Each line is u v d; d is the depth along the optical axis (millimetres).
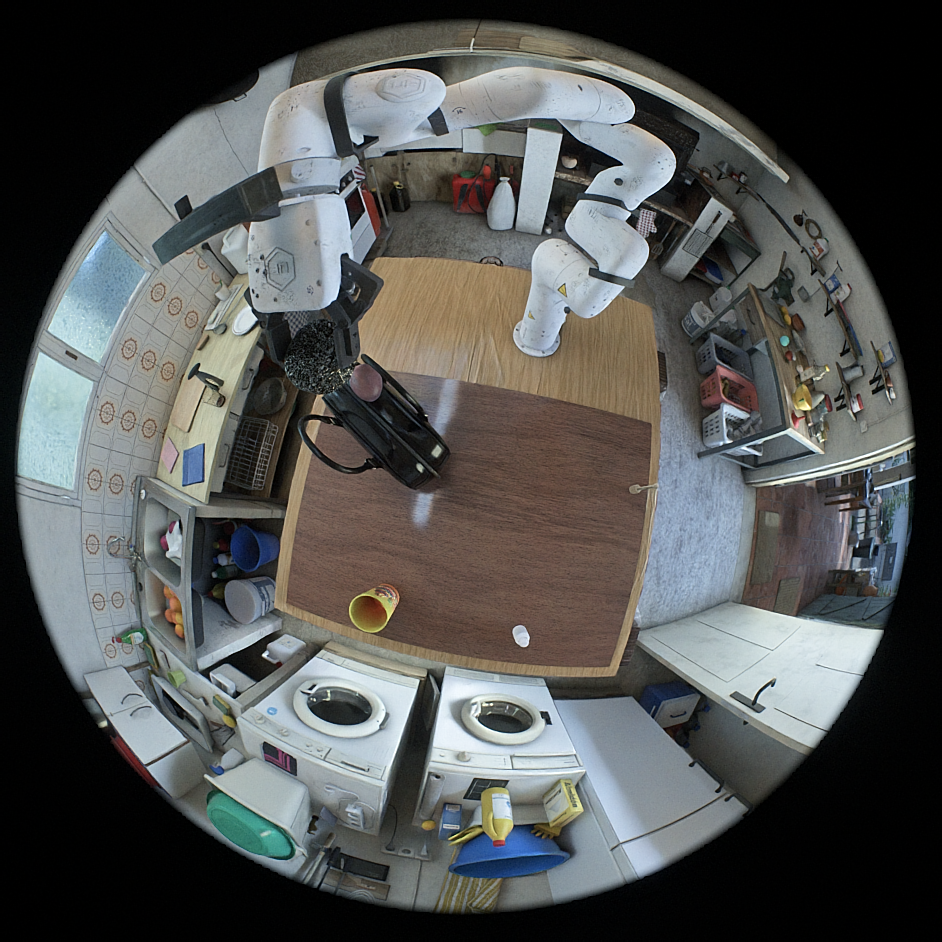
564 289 440
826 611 909
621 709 1081
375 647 1490
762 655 654
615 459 665
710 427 1567
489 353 717
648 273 1910
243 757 574
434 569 632
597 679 1421
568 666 584
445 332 730
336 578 630
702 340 1796
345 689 1054
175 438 946
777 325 904
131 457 748
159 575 742
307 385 258
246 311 1024
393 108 88
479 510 652
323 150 108
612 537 635
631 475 658
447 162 1580
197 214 66
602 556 628
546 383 701
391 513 654
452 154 1484
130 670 444
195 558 847
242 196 67
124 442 689
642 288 1874
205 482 907
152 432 874
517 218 1839
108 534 577
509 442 676
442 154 1489
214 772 343
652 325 733
